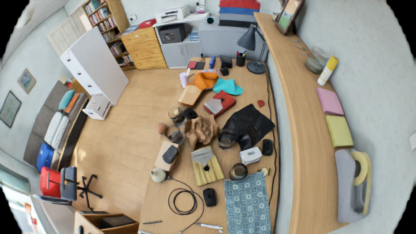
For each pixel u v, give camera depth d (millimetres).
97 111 1598
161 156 655
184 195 598
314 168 178
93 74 1376
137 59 2139
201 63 1099
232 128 704
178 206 570
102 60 1488
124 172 1387
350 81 191
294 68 312
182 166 677
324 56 240
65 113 1536
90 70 1300
